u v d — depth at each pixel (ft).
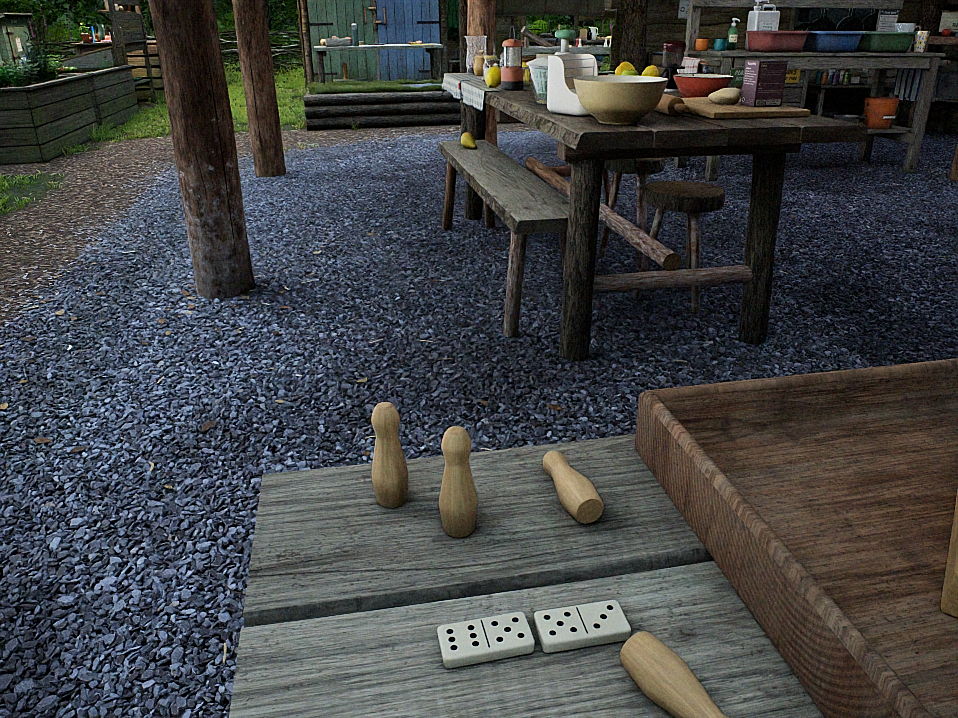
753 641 1.251
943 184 16.022
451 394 7.172
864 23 22.357
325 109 24.257
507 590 1.402
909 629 1.211
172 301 9.612
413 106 24.744
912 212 13.758
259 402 7.077
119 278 10.494
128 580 4.864
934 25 22.113
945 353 7.937
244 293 9.862
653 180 16.479
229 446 6.315
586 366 7.708
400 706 1.139
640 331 8.582
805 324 8.690
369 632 1.278
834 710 1.075
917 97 17.164
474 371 7.738
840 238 12.057
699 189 8.816
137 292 9.948
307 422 6.710
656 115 7.206
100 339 8.484
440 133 23.395
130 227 13.206
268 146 16.980
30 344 8.390
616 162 10.186
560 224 7.625
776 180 7.434
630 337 8.380
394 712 1.129
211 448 6.337
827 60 15.621
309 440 6.413
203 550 5.072
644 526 1.539
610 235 12.302
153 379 7.507
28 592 4.678
